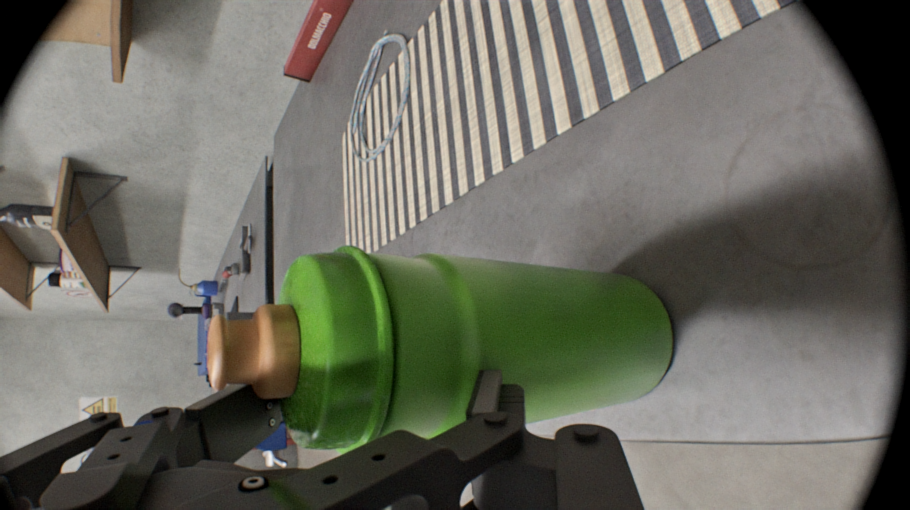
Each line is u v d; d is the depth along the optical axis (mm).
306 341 118
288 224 863
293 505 53
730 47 180
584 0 251
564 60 266
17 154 926
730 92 182
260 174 1160
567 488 62
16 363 2675
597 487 61
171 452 92
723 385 185
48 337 2847
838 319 146
